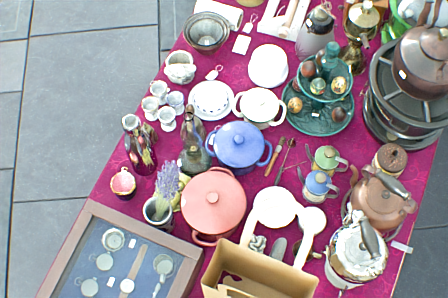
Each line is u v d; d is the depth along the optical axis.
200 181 1.385
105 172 1.508
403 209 1.279
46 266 2.158
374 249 1.105
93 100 2.480
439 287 2.123
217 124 1.570
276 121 1.575
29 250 2.185
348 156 1.529
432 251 2.185
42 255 2.177
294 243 1.425
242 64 1.655
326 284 1.379
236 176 1.504
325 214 1.458
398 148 1.456
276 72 1.564
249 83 1.628
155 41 2.617
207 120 1.557
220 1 1.759
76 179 2.317
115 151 1.535
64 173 2.329
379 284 1.378
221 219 1.342
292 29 1.640
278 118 1.579
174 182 1.250
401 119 1.331
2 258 2.169
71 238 1.315
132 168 1.513
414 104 1.376
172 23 2.661
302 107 1.557
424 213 2.254
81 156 2.362
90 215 1.340
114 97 2.486
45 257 2.173
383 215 1.308
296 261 1.114
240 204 1.363
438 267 2.157
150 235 1.319
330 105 1.558
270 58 1.581
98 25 2.660
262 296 1.365
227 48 1.681
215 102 1.542
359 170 1.511
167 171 1.235
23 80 2.533
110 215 1.339
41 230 2.221
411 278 2.139
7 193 2.289
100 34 2.637
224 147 1.441
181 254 1.307
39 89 2.507
